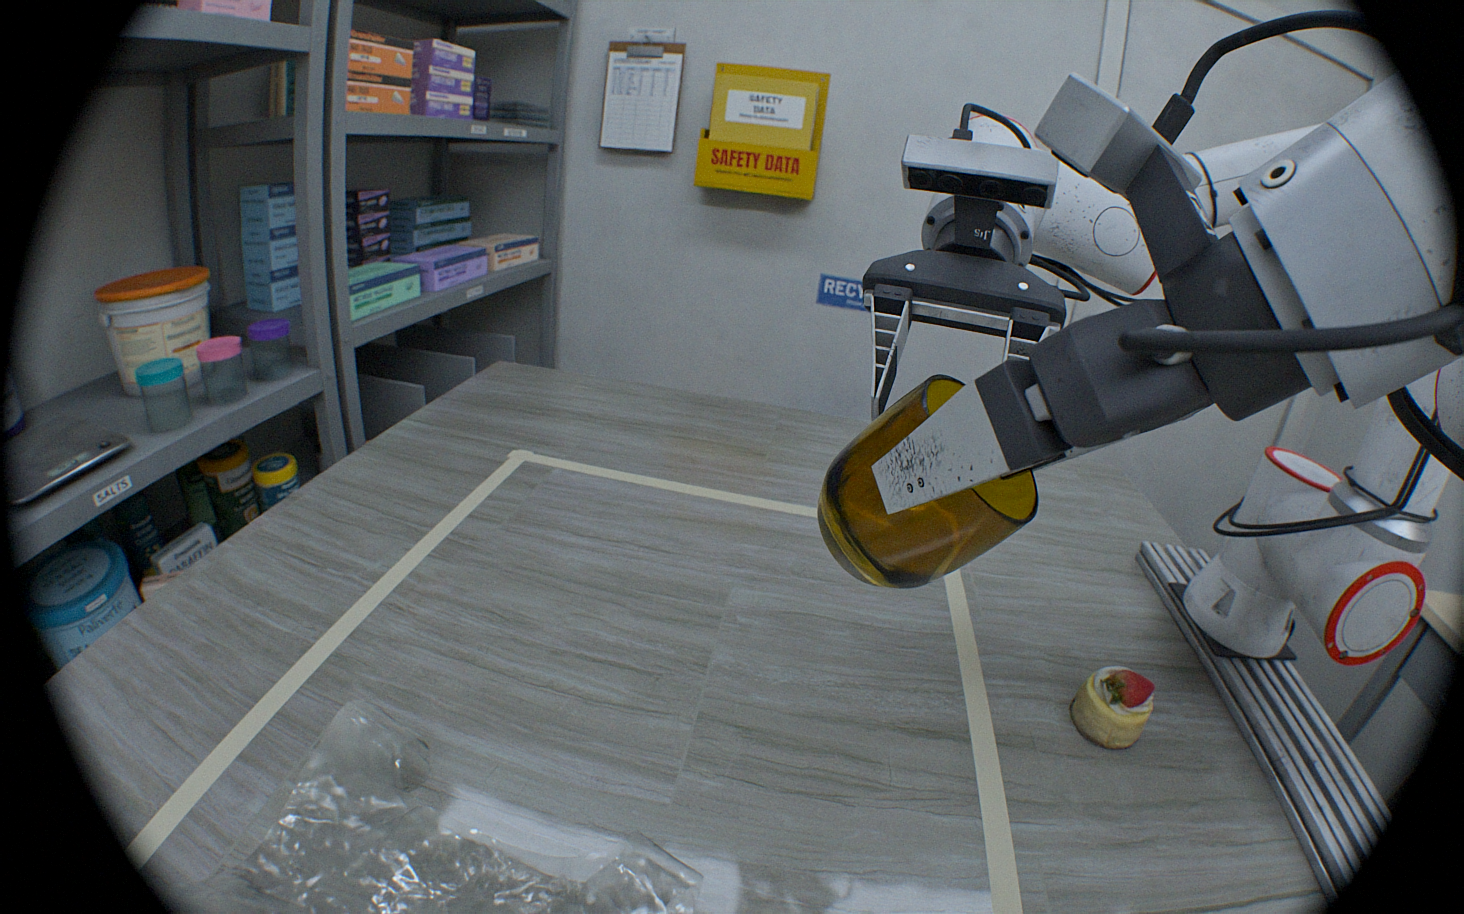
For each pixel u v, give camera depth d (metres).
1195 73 0.159
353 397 0.989
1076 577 0.730
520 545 0.664
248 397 0.755
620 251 1.770
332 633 0.484
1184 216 0.158
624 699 0.488
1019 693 0.535
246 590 0.501
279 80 0.930
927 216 0.392
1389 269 0.094
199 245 0.900
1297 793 0.370
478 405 0.996
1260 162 0.407
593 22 1.501
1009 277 0.340
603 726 0.458
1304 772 0.386
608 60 1.512
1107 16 1.261
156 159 0.770
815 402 1.864
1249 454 1.675
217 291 0.967
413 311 1.127
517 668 0.499
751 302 1.773
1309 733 0.429
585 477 0.824
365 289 1.006
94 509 0.487
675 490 0.824
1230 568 0.567
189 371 0.752
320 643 0.469
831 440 1.041
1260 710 0.466
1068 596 0.690
